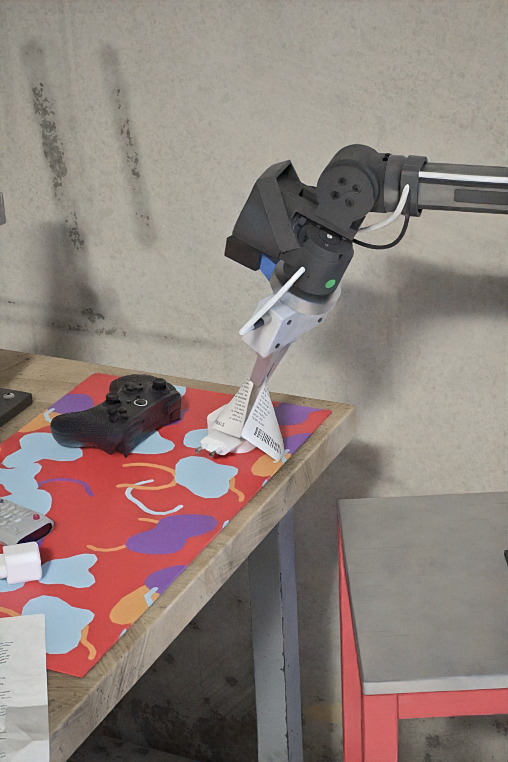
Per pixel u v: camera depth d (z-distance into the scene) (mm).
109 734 2648
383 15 1925
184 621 1470
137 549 1525
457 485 2151
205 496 1617
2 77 2205
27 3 2139
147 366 2300
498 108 1909
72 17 2117
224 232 2150
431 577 1632
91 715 1327
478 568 1645
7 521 1540
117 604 1437
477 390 2078
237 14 2009
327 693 2403
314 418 1773
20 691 1325
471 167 1480
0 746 1257
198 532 1550
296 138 2044
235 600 2408
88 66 2137
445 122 1946
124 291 2263
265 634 1938
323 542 2290
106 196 2210
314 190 1542
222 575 1534
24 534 1524
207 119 2090
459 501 1777
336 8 1948
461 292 2030
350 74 1975
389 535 1715
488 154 1938
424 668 1486
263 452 1702
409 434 2151
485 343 2045
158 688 2555
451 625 1550
